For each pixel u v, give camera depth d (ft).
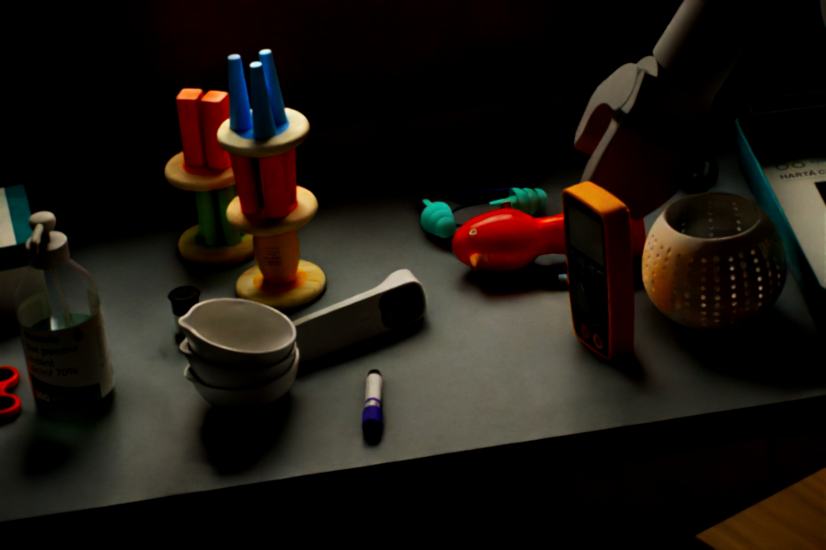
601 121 6.801
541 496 6.286
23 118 7.424
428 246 7.115
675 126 6.599
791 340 6.488
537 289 6.842
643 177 6.662
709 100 6.587
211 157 7.039
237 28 7.378
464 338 6.647
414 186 7.452
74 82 7.389
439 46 7.501
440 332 6.686
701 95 6.560
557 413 6.282
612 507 6.335
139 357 6.715
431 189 7.425
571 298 6.542
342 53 7.467
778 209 6.794
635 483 6.308
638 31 7.571
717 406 6.243
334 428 6.315
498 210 6.899
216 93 6.995
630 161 6.628
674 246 6.399
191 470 6.205
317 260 7.102
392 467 6.157
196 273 7.100
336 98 7.538
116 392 6.566
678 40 6.514
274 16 7.376
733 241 6.357
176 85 7.441
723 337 6.531
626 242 6.291
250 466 6.196
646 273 6.501
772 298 6.448
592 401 6.316
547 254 7.011
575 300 6.526
